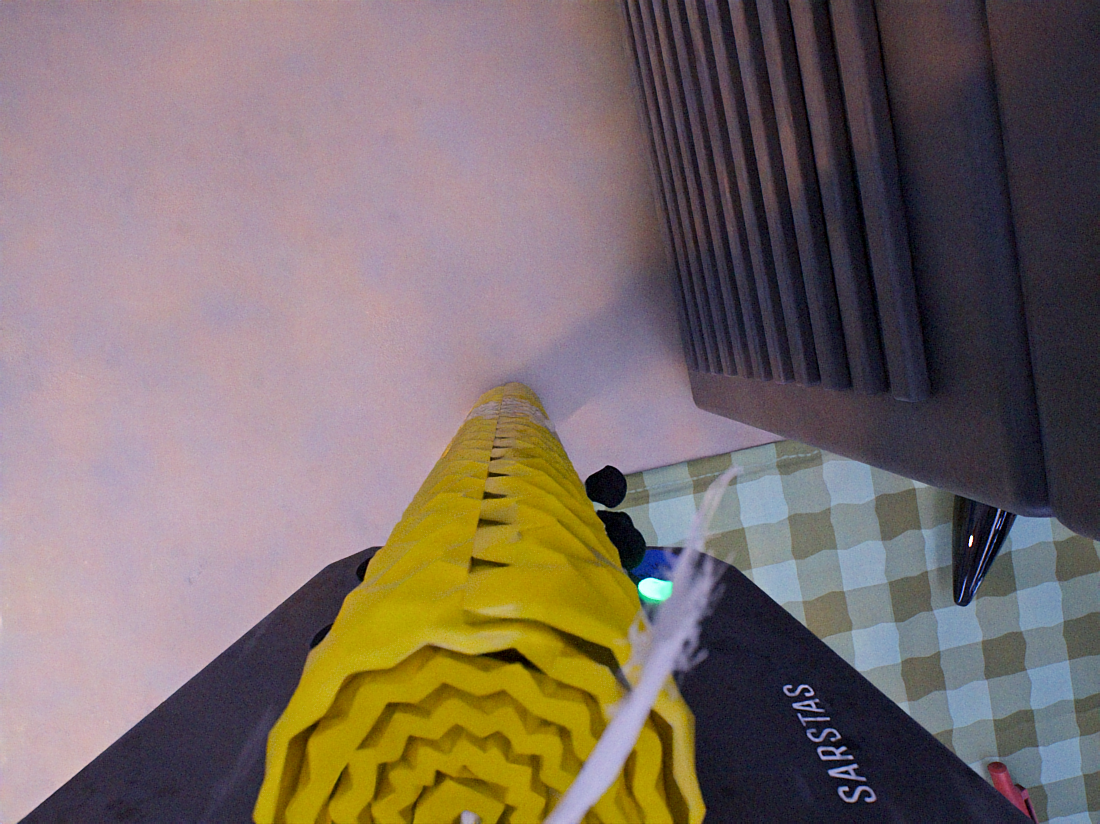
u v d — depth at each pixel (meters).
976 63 0.072
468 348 0.230
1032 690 0.255
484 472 0.075
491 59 0.219
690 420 0.237
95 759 0.061
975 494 0.088
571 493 0.070
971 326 0.081
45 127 0.216
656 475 0.238
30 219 0.219
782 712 0.067
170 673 0.240
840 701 0.069
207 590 0.237
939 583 0.248
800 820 0.056
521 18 0.218
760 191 0.129
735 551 0.243
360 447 0.233
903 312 0.089
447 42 0.218
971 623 0.250
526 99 0.221
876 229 0.089
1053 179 0.064
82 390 0.226
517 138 0.223
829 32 0.095
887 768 0.061
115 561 0.234
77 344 0.224
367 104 0.219
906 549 0.245
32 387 0.226
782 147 0.111
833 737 0.065
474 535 0.051
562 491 0.065
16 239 0.220
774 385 0.148
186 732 0.064
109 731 0.242
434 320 0.229
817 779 0.060
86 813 0.056
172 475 0.231
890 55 0.084
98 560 0.234
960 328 0.083
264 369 0.228
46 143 0.216
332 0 0.215
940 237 0.082
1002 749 0.258
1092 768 0.260
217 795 0.058
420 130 0.221
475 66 0.219
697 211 0.162
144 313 0.224
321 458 0.233
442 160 0.222
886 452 0.107
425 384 0.231
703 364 0.189
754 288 0.143
